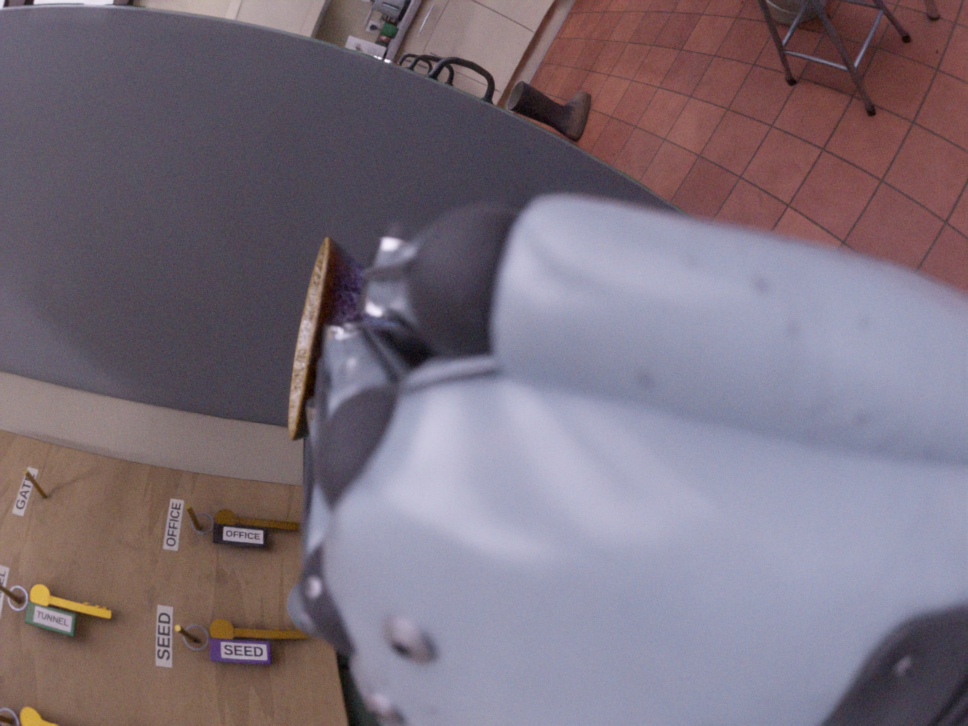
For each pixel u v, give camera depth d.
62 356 0.326
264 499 0.403
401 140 0.326
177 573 0.289
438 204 0.378
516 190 0.390
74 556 0.230
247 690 0.244
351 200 0.350
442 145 0.340
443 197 0.374
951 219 0.490
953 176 0.470
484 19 1.933
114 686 0.174
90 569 0.234
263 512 0.391
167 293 0.341
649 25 1.405
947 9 0.337
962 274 0.475
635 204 0.435
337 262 0.153
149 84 0.213
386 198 0.359
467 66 0.487
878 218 0.661
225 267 0.349
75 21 0.140
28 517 0.217
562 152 0.373
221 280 0.356
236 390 0.448
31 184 0.204
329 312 0.143
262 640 0.289
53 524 0.234
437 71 0.481
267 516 0.390
